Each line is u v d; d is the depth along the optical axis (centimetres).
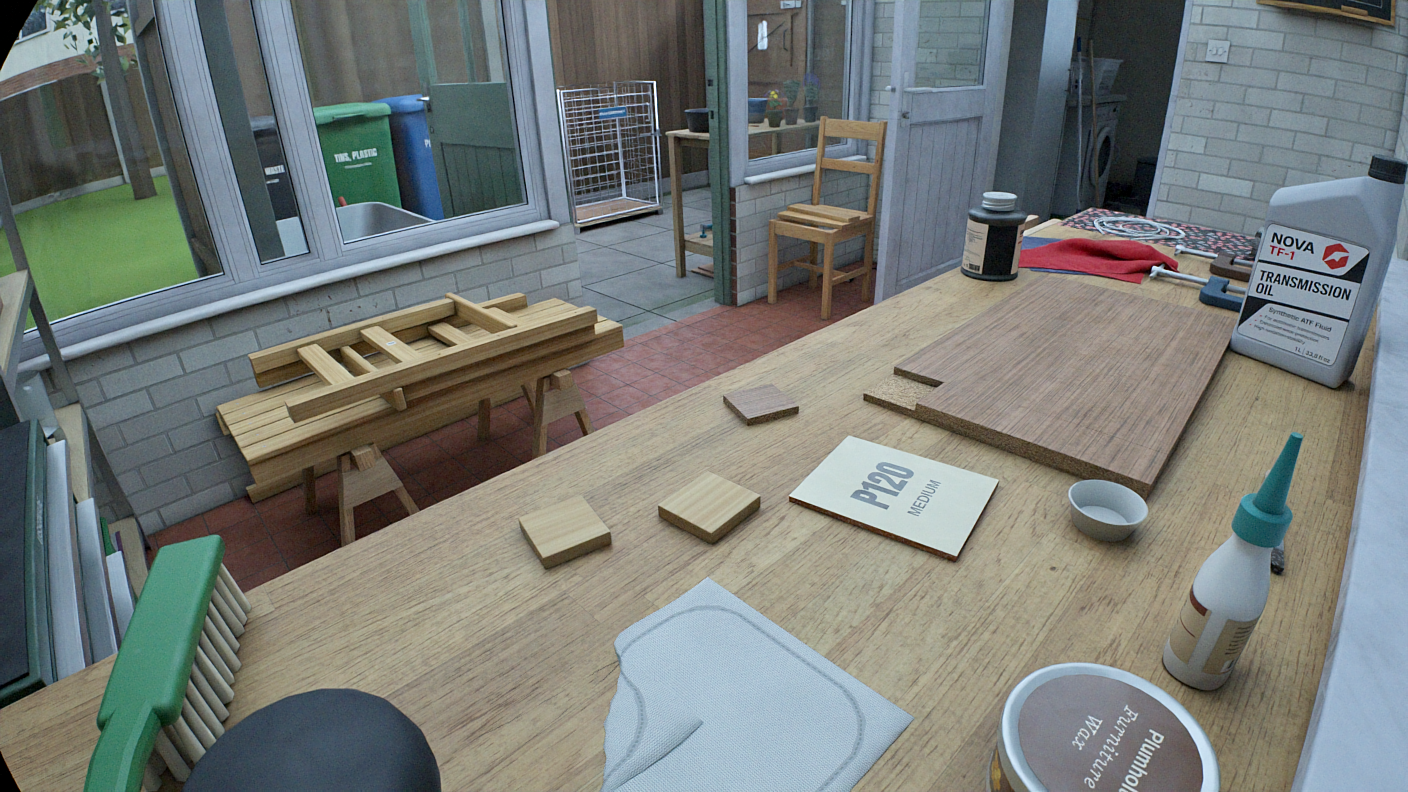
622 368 288.6
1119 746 30.6
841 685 40.1
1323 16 219.8
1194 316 86.5
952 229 341.2
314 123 195.4
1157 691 33.1
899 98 275.0
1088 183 501.9
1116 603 45.0
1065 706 32.9
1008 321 85.6
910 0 259.0
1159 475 57.4
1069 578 47.4
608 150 554.0
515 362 190.5
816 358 81.4
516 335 185.6
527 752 36.6
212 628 39.5
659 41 552.4
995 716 37.8
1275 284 74.0
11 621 48.6
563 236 265.7
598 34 511.7
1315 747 27.5
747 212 334.2
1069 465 58.5
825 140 341.1
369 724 22.4
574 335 201.8
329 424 163.4
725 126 311.0
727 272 344.7
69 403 162.2
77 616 55.5
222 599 42.2
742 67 303.8
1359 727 27.9
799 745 36.7
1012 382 70.6
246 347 197.8
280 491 211.6
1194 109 267.9
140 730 29.3
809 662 41.7
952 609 45.3
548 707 39.3
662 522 54.4
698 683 40.5
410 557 51.3
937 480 57.5
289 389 181.5
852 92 368.0
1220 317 86.2
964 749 36.1
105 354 170.3
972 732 37.0
